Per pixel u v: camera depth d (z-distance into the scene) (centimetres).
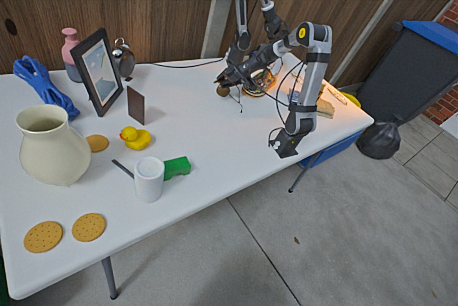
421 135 293.2
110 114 76.1
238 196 157.7
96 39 66.3
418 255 167.6
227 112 94.0
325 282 135.7
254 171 77.4
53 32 81.8
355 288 138.3
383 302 137.5
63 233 50.5
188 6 102.3
